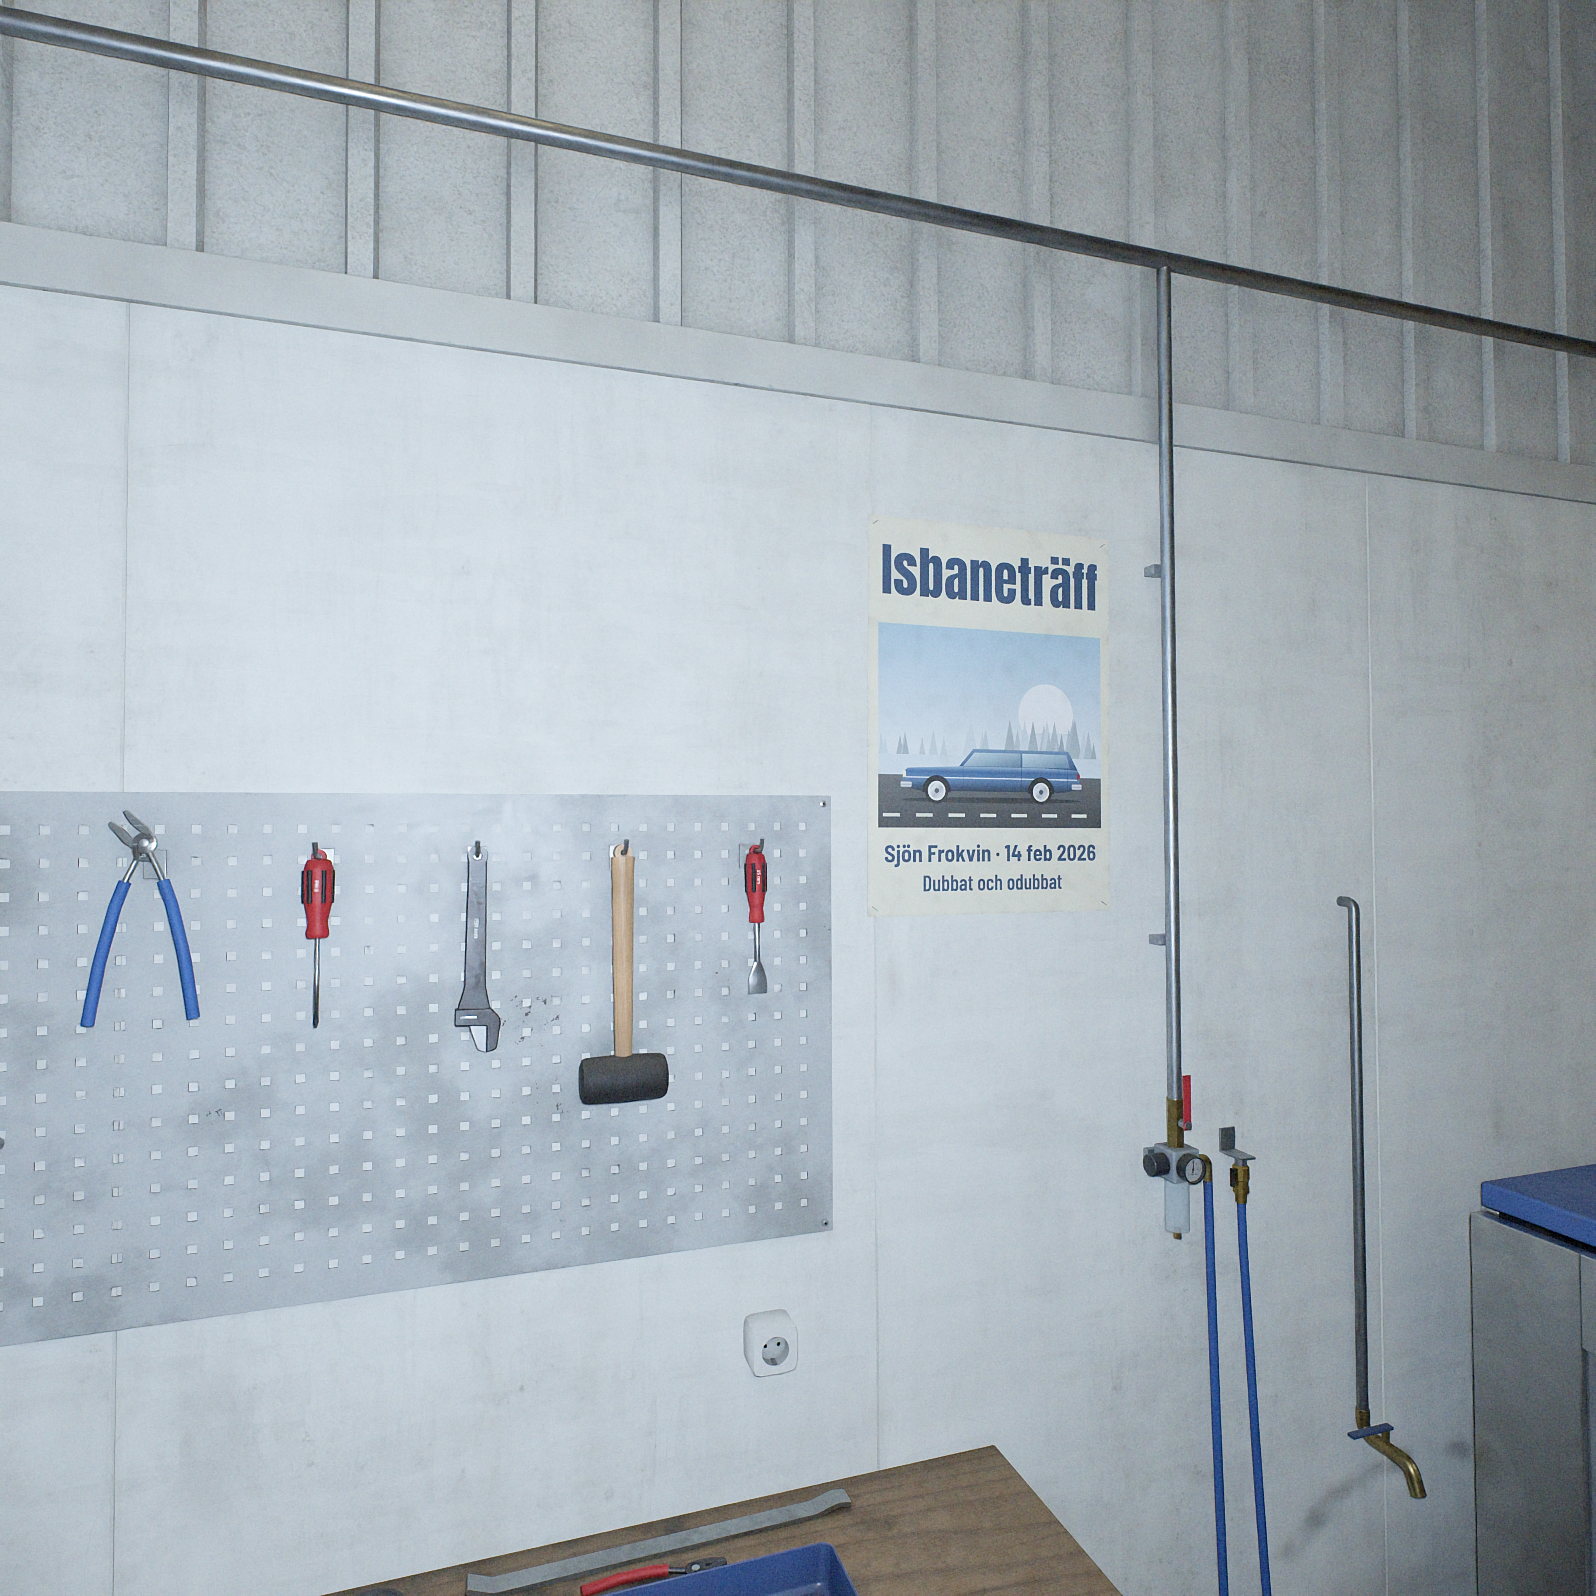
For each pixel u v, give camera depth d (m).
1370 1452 1.748
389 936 1.254
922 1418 1.484
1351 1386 1.738
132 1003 1.165
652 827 1.361
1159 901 1.638
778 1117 1.407
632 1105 1.343
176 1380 1.185
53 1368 1.147
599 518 1.367
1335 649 1.768
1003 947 1.546
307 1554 1.224
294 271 1.244
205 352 1.222
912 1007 1.495
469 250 1.340
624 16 1.414
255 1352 1.212
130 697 1.188
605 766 1.361
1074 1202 1.574
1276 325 1.768
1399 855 1.803
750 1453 1.401
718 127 1.453
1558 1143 1.910
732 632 1.422
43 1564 1.139
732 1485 1.391
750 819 1.405
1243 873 1.693
